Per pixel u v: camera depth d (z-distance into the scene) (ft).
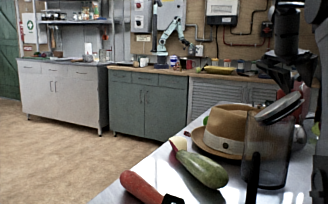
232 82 8.082
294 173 2.120
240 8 9.034
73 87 10.694
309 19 1.341
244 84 7.934
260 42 8.979
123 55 11.388
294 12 2.054
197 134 2.863
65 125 12.045
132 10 10.487
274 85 7.566
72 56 13.182
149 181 1.945
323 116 1.277
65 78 10.787
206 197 1.768
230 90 8.175
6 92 16.571
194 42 10.007
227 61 9.035
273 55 2.276
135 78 9.619
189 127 3.149
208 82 8.421
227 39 9.443
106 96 10.665
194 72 8.804
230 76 8.079
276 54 2.265
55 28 12.826
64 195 6.784
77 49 12.942
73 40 12.934
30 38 13.248
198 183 1.936
